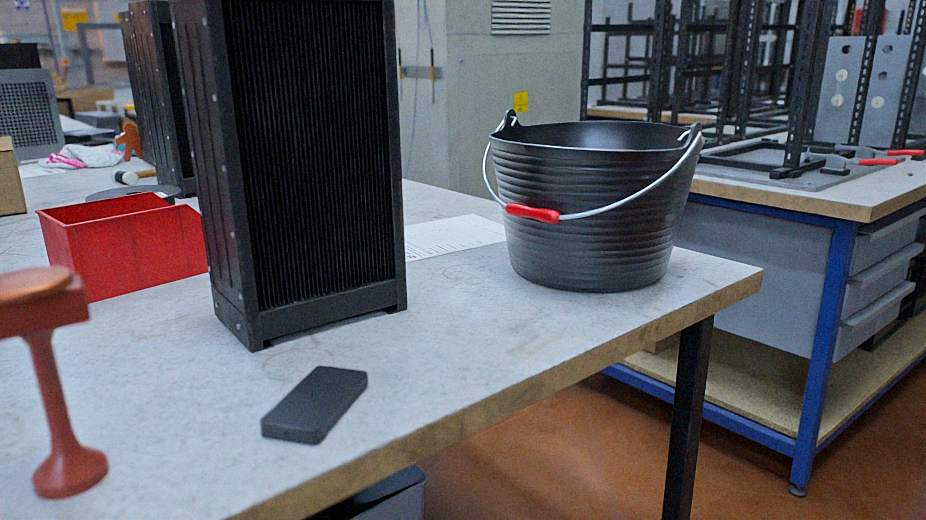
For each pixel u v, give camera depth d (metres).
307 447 0.632
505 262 1.145
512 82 2.898
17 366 0.802
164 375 0.774
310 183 0.829
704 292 0.997
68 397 0.729
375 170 0.871
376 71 0.840
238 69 0.750
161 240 1.051
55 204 1.620
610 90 7.577
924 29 1.956
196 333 0.885
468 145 2.822
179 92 1.606
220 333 0.884
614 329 0.876
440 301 0.979
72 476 0.568
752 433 1.891
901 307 2.506
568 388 2.405
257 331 0.821
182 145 1.640
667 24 1.943
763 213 1.724
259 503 0.559
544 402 2.315
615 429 2.149
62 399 0.565
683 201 0.983
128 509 0.552
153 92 1.613
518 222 1.010
